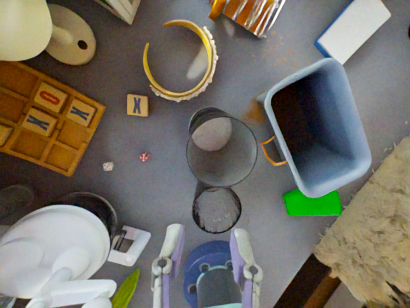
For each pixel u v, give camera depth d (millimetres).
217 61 472
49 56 445
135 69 462
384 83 516
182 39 457
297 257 610
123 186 519
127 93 472
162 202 538
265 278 617
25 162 488
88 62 452
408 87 523
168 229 171
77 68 453
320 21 473
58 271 389
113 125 485
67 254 406
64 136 472
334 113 407
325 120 441
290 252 604
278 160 539
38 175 497
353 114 382
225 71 479
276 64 485
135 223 544
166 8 442
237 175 346
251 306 123
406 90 525
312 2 463
